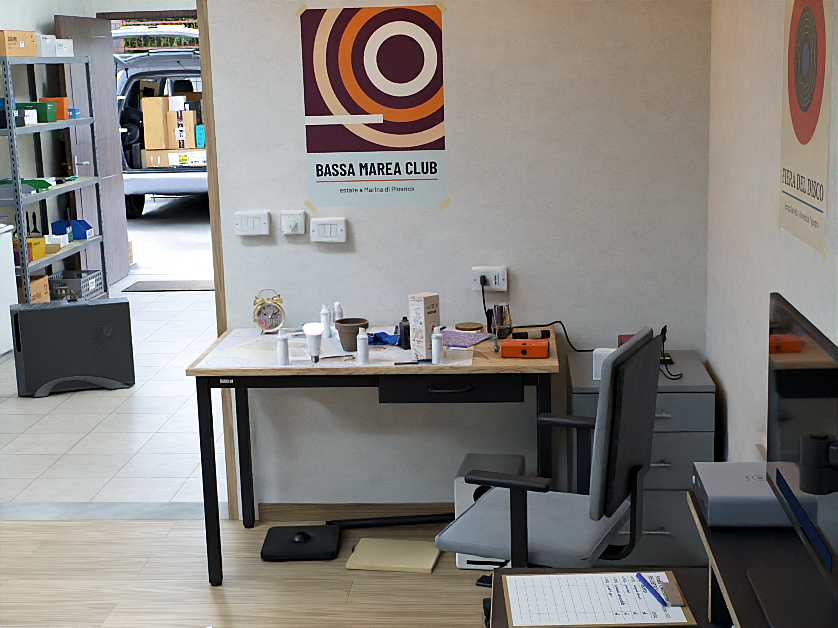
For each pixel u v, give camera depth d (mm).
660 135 4428
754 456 3635
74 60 8626
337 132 4512
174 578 4306
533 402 4656
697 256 4503
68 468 5523
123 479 5353
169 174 13510
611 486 3181
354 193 4551
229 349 4304
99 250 9830
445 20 4406
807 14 2891
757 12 3499
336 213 4571
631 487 3336
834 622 1776
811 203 2874
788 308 1914
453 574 4268
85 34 9595
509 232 4537
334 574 4298
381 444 4733
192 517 4873
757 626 1797
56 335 6714
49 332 6699
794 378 1865
